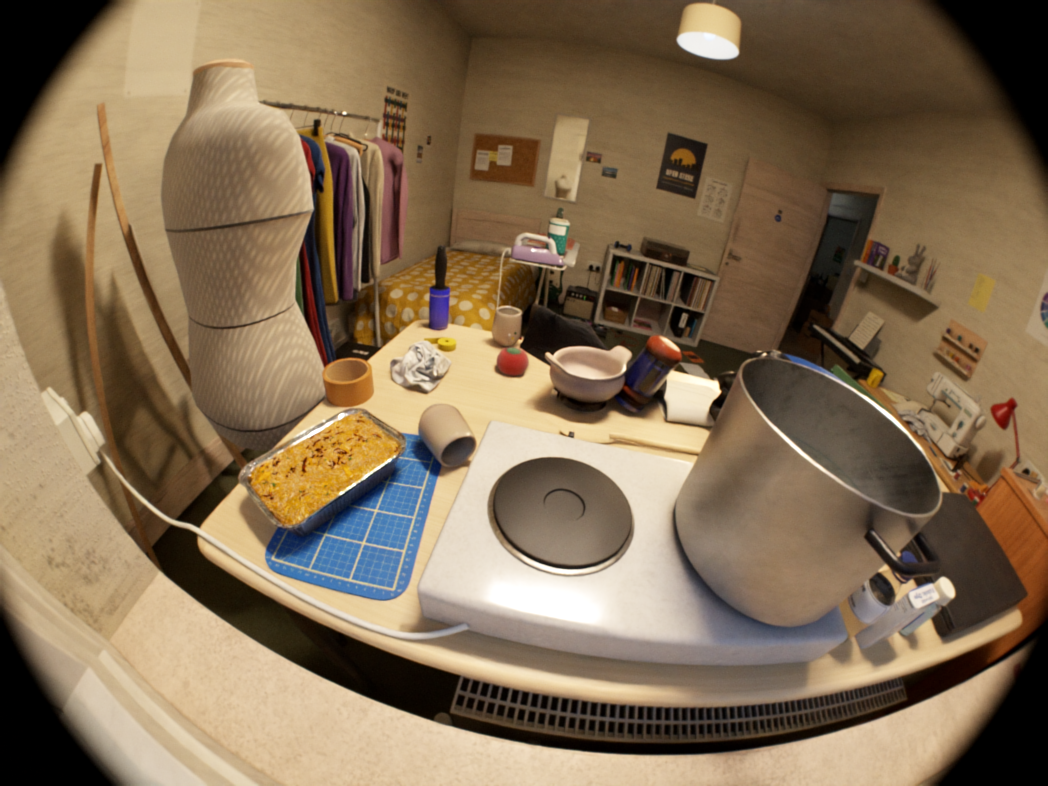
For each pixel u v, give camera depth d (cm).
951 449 97.9
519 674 28.2
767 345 359.3
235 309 46.7
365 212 135.4
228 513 35.9
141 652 20.1
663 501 40.0
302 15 94.9
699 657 27.2
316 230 118.3
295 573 32.1
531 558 31.3
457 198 357.4
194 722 17.4
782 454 22.2
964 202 100.1
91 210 41.0
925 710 18.8
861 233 340.6
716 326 363.7
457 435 46.9
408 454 50.9
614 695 27.1
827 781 16.8
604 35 224.1
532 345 82.8
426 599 28.1
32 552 11.5
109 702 9.5
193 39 56.4
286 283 53.0
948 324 126.3
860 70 120.1
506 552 32.1
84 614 16.3
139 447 91.8
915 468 23.6
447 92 263.5
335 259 133.6
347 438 44.7
